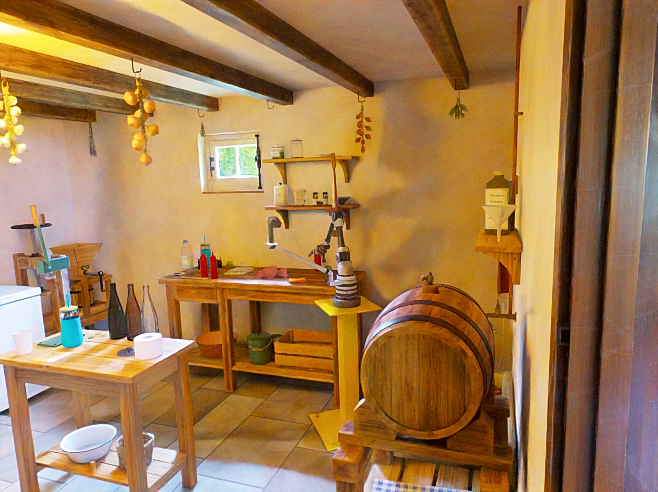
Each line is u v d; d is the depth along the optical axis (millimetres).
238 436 3008
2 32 2055
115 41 1964
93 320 4297
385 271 3621
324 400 3450
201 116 3700
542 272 960
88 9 1810
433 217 3433
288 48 2060
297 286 3243
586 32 527
